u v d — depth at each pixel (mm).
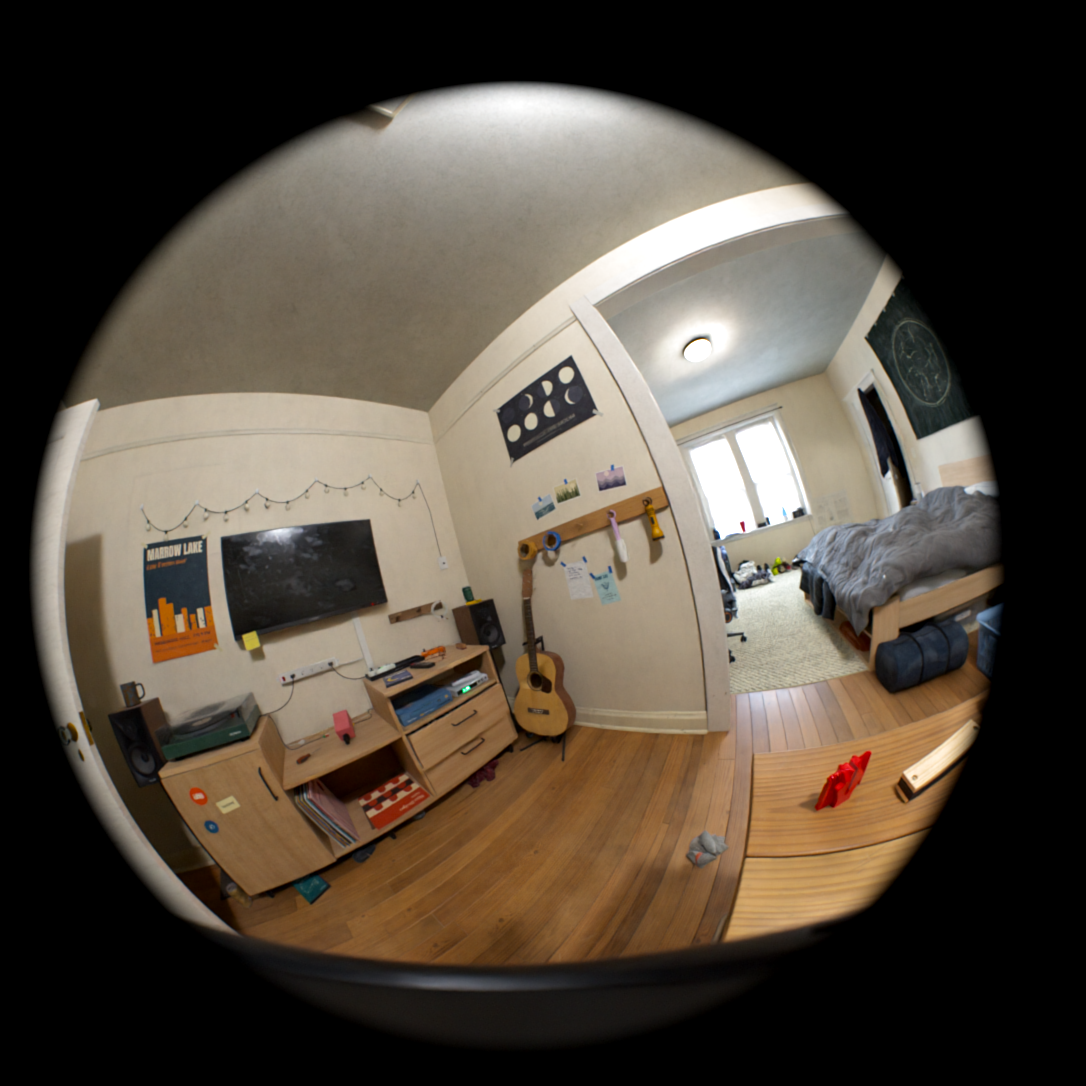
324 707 1047
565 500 1318
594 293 876
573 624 1419
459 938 266
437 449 1985
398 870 542
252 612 838
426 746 947
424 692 1209
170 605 532
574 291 952
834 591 839
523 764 1212
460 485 1855
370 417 1588
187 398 540
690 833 482
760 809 119
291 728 878
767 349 1380
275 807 431
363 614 1355
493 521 1691
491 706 1254
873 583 527
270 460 1034
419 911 359
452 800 996
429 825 821
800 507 2347
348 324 873
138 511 386
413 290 829
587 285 893
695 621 979
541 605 1548
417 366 1436
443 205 379
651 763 918
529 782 1053
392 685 1002
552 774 1074
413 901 400
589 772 1012
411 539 1699
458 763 1057
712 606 905
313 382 1145
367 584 1335
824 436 1793
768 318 960
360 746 823
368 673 1183
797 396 1907
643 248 611
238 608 786
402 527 1664
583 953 186
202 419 658
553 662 1319
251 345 616
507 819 825
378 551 1506
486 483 1674
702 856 361
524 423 1384
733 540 3160
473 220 494
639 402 940
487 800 970
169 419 470
